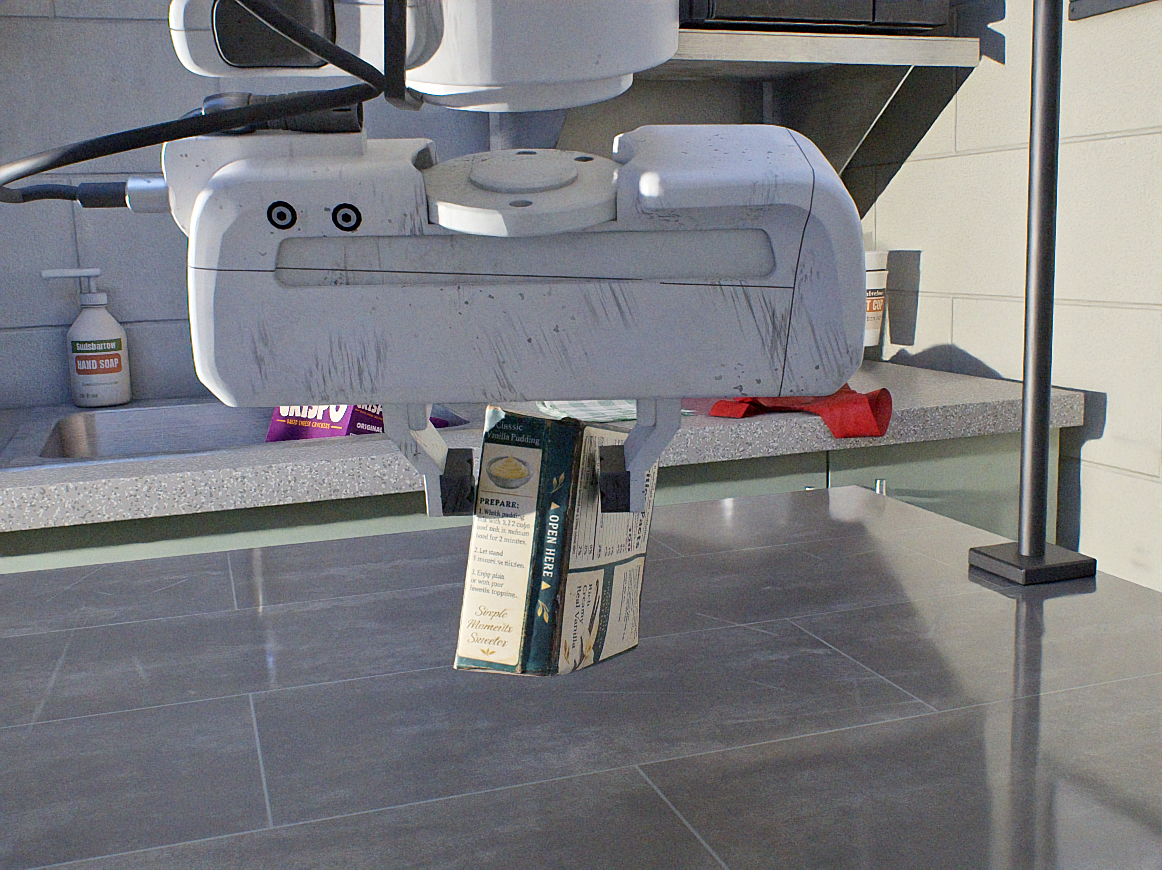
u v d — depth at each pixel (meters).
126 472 1.139
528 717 0.596
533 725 0.586
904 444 1.442
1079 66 1.488
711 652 0.681
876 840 0.466
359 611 0.777
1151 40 1.379
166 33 1.638
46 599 0.824
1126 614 0.724
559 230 0.326
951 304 1.767
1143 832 0.465
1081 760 0.529
